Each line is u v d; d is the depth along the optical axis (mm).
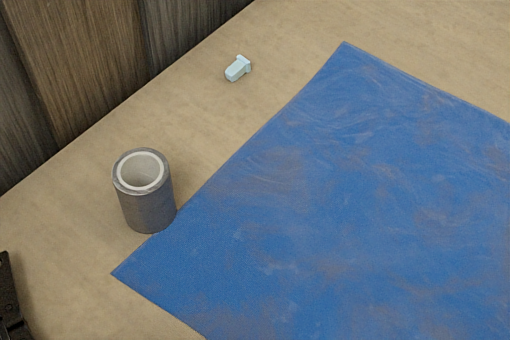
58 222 400
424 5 535
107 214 405
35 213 404
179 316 364
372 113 460
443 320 366
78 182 419
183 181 421
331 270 384
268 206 410
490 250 395
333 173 427
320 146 441
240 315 365
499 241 399
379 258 389
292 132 447
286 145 440
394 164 433
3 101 389
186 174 425
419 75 485
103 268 382
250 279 379
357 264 387
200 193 415
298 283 378
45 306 367
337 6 531
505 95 475
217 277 379
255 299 371
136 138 442
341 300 372
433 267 387
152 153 372
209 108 460
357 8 530
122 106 459
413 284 379
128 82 484
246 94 469
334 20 521
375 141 444
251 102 465
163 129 447
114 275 378
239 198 413
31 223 399
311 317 366
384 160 435
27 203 408
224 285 376
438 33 514
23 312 364
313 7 530
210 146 439
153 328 360
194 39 522
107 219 402
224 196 414
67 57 405
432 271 385
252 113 458
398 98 469
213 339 356
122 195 361
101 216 404
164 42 482
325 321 364
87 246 390
